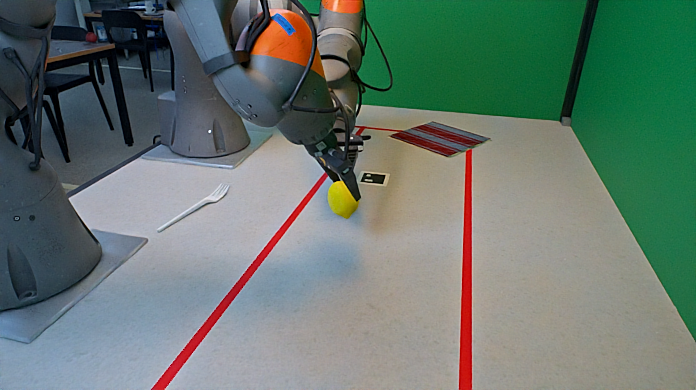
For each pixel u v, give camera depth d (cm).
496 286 84.4
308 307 78.6
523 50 165.8
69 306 77.3
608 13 139.2
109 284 83.5
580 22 157.7
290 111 69.7
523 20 161.8
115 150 337.0
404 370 66.8
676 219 83.3
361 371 66.6
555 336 73.3
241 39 68.5
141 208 108.9
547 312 78.3
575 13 157.0
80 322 74.8
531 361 68.7
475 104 178.1
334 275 86.7
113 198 113.2
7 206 72.7
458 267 89.5
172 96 137.8
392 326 74.8
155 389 63.4
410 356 69.2
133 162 133.2
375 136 155.6
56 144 346.1
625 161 110.7
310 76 68.3
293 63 66.0
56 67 274.7
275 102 65.7
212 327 74.1
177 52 122.8
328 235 99.3
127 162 133.9
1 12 63.4
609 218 107.5
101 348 69.9
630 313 78.4
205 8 60.5
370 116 175.5
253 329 73.8
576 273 88.3
